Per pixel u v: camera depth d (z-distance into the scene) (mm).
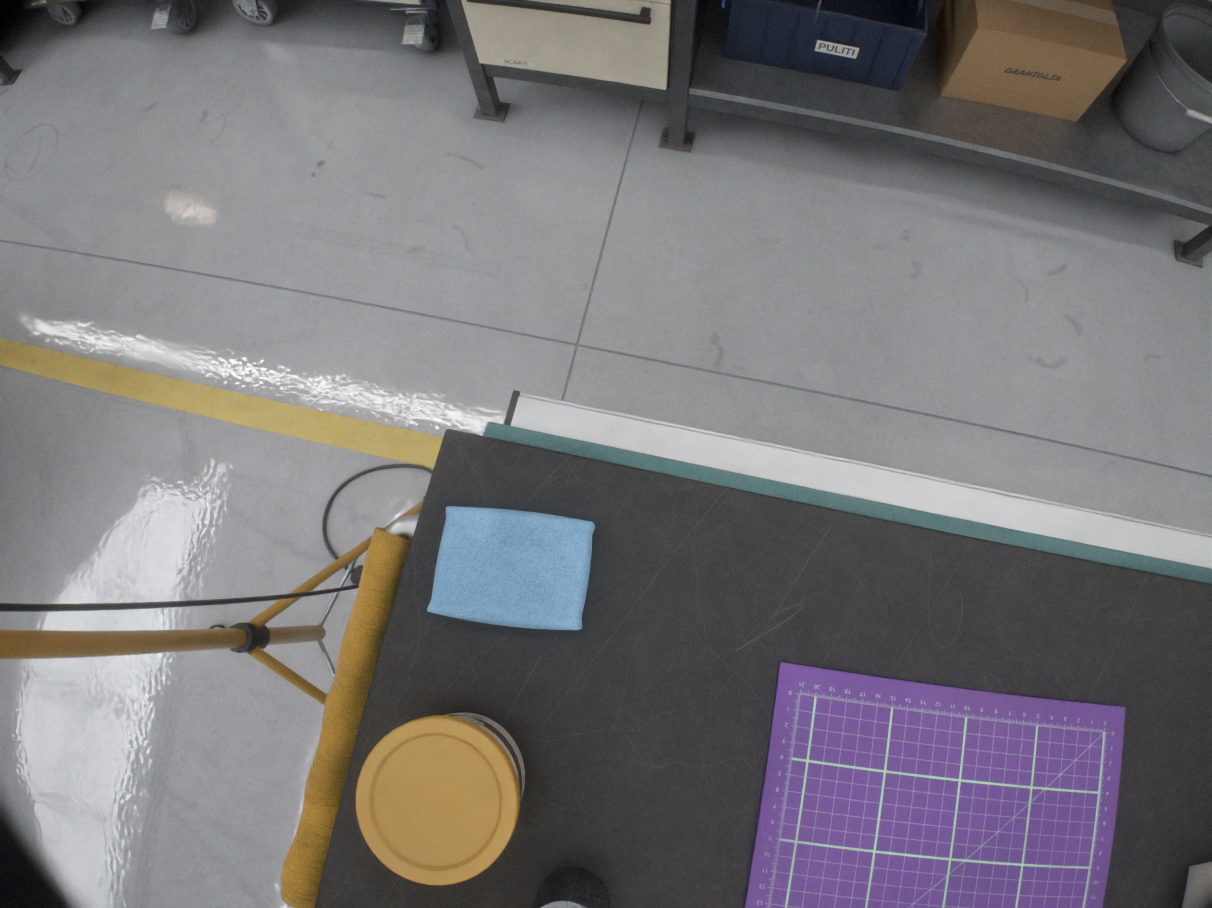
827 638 417
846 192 1547
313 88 1653
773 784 390
